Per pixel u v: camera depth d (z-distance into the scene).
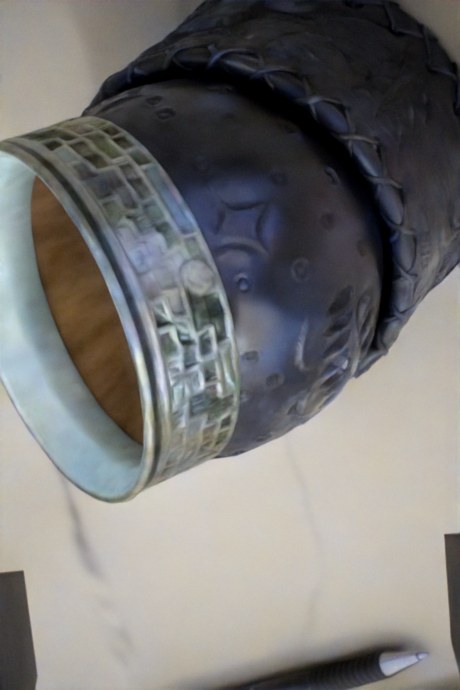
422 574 0.449
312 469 0.448
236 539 0.486
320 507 0.456
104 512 0.515
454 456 0.415
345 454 0.437
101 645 0.563
